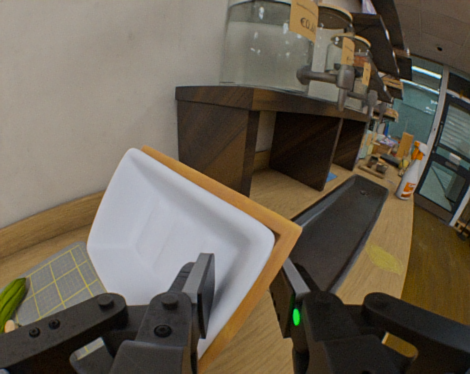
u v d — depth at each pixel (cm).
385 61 88.8
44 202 23.6
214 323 6.1
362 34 63.4
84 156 27.1
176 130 38.5
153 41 25.3
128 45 22.8
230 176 27.7
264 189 50.7
